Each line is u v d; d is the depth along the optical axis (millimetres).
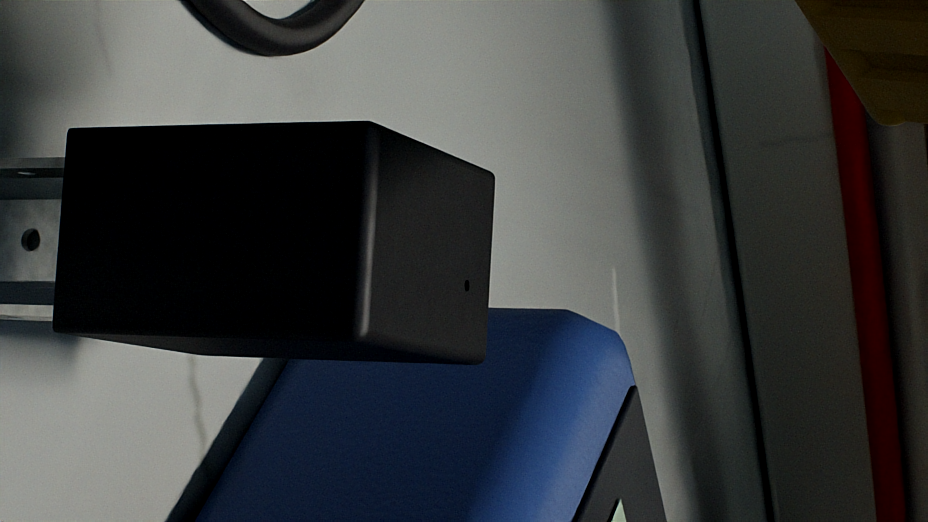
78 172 144
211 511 181
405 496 175
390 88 224
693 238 331
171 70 181
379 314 136
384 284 137
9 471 159
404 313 140
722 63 332
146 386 178
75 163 145
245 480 182
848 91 320
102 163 144
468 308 150
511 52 257
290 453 184
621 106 297
